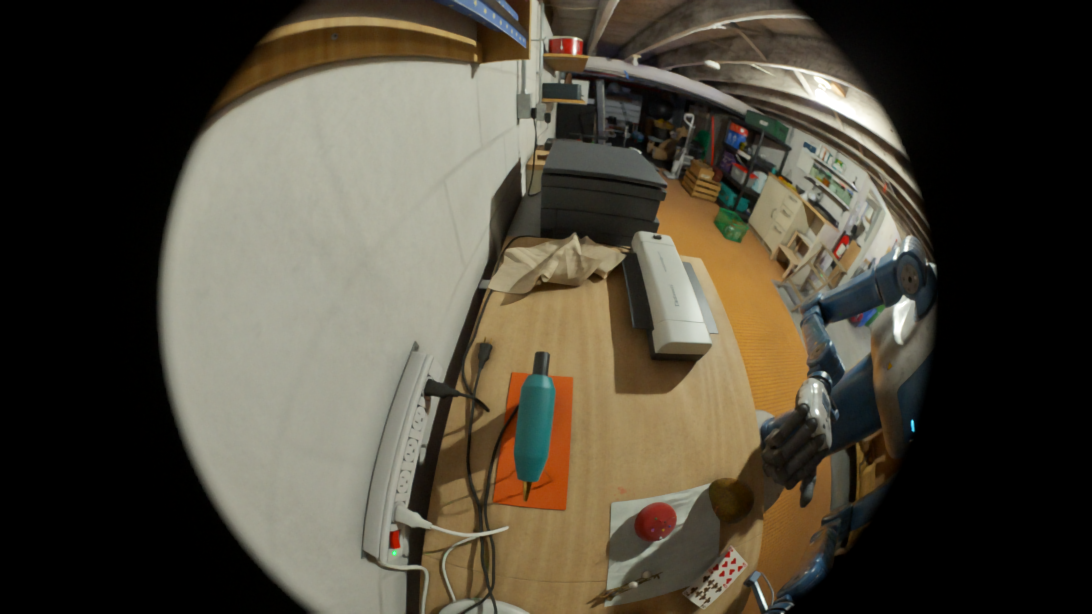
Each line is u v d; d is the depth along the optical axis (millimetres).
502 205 716
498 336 466
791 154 1519
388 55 113
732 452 299
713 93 1764
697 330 394
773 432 215
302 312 124
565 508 268
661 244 566
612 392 395
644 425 354
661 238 574
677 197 2737
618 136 5255
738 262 1883
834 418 179
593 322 493
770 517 512
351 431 172
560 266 525
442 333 407
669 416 361
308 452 107
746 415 342
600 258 583
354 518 130
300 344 121
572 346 455
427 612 102
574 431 351
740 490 204
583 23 1069
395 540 149
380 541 130
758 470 261
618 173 555
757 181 2077
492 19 127
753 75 753
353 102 114
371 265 211
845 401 276
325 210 134
